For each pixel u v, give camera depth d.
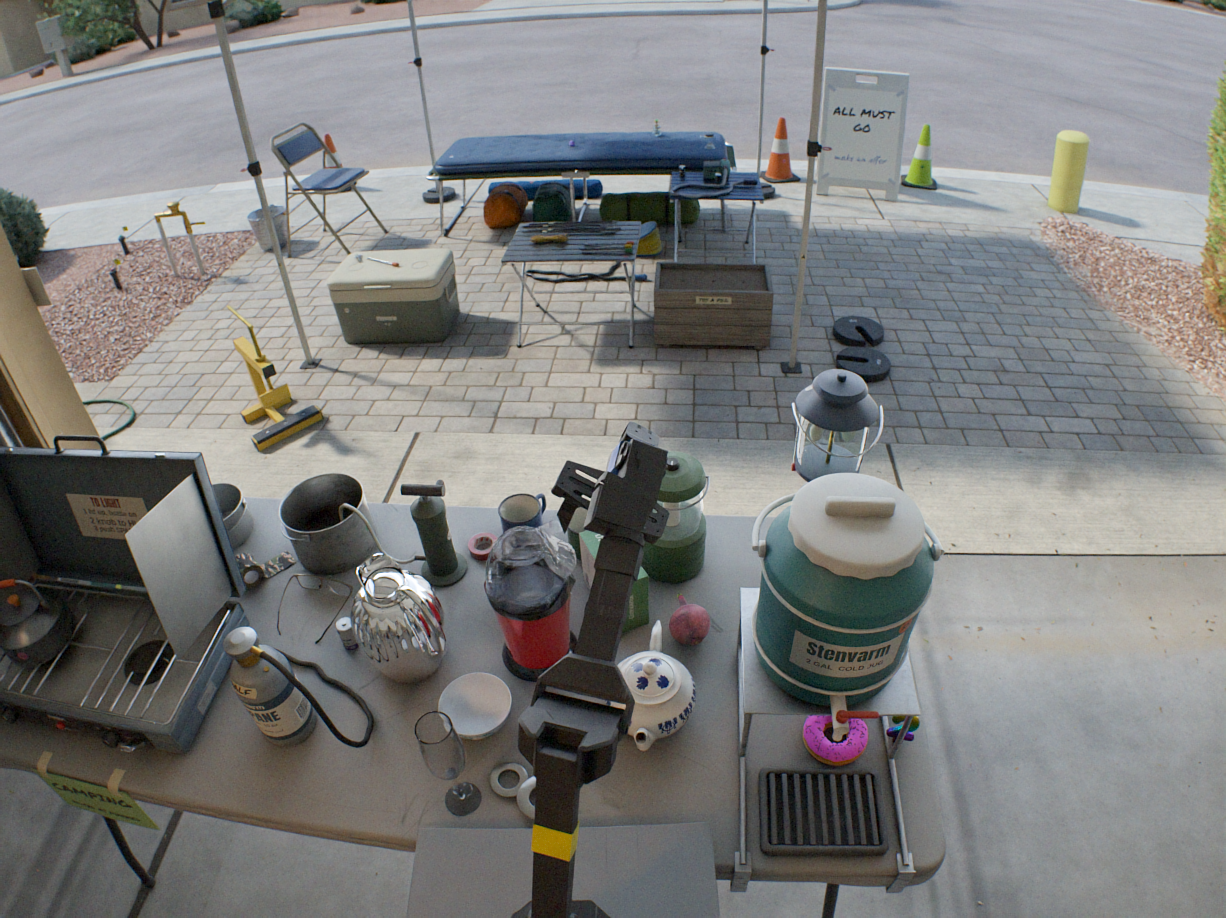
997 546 2.455
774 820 1.044
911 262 4.217
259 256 4.774
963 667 2.090
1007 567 2.378
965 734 1.919
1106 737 1.855
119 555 1.365
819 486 0.991
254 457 3.038
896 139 4.815
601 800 1.106
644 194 4.669
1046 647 2.115
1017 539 2.474
